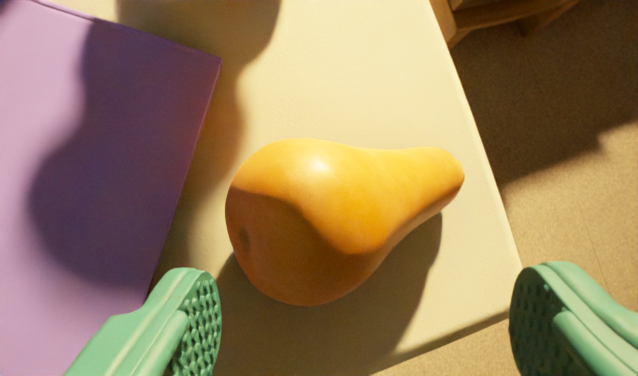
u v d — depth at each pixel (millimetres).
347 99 208
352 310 199
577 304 72
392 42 214
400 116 211
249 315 192
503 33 1095
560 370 74
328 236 133
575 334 66
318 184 132
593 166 1103
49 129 175
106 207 176
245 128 199
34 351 167
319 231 132
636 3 1150
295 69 205
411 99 213
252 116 200
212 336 109
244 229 152
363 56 211
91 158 176
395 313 202
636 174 1118
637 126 1130
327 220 132
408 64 215
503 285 212
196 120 185
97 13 193
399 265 205
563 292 76
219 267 191
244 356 190
